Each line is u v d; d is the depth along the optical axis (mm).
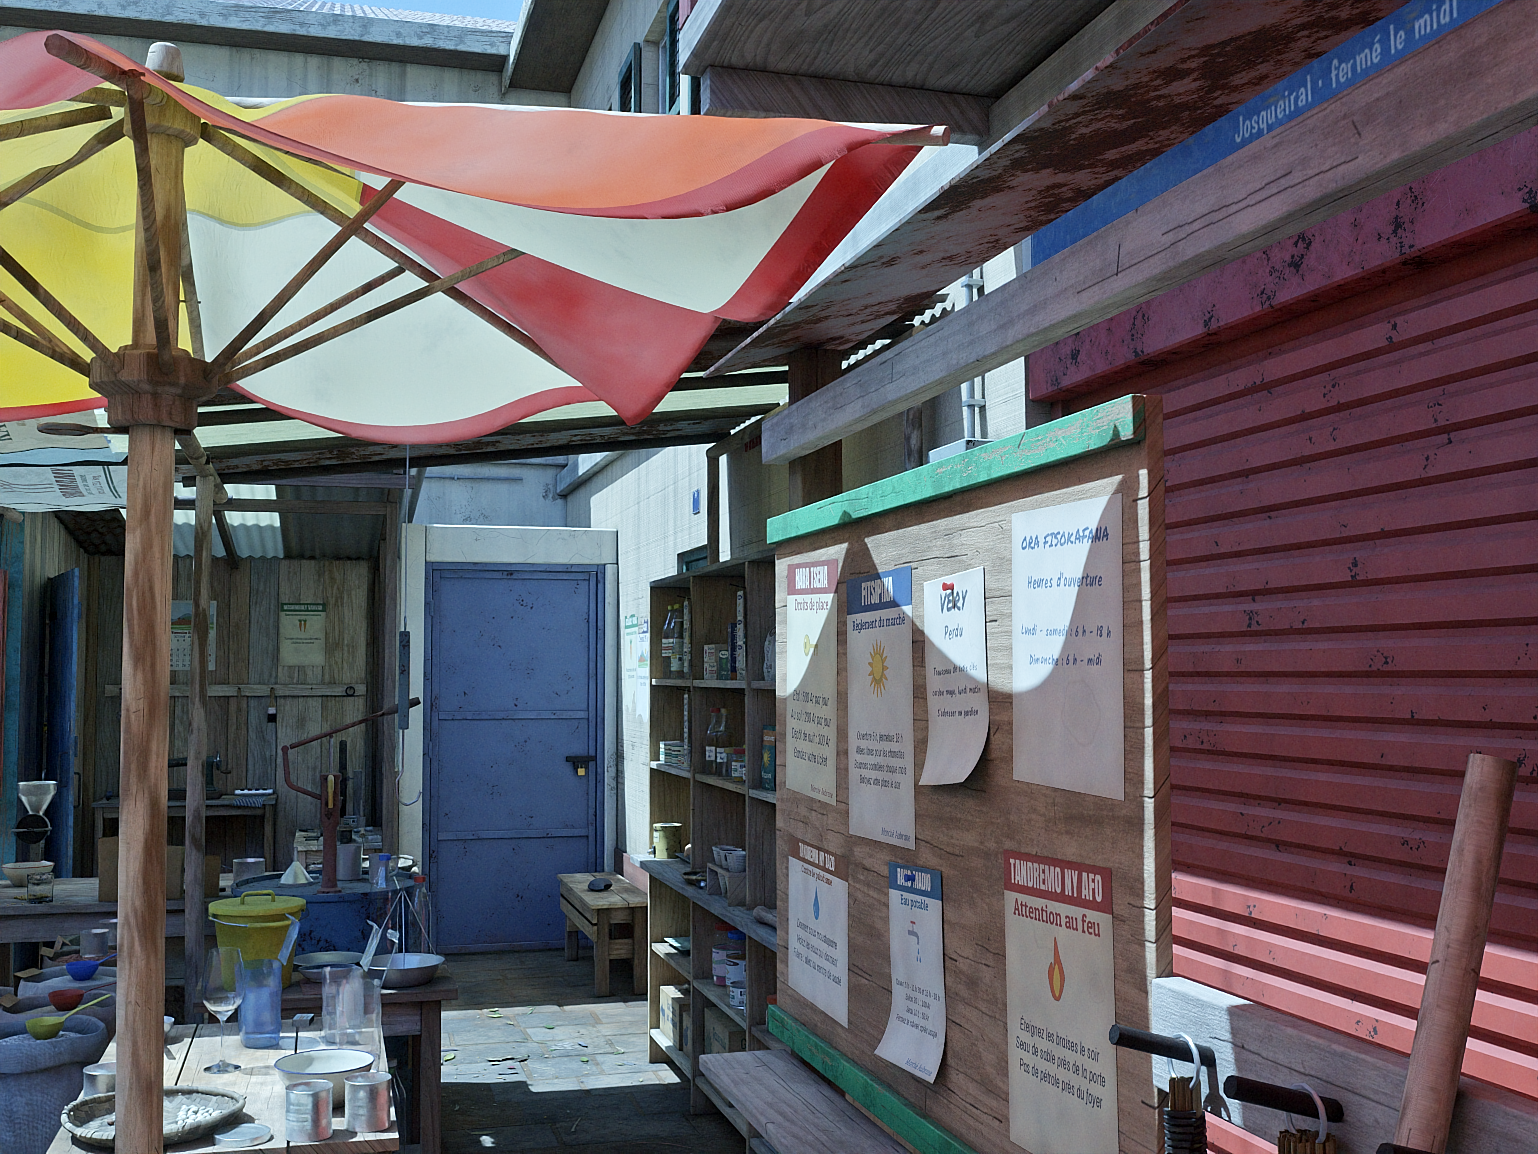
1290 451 2682
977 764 1447
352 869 4735
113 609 9395
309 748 9668
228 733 9537
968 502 1478
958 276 1794
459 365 2206
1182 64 1080
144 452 1598
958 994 1480
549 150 1310
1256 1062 997
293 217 1893
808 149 1207
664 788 5926
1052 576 1303
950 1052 1496
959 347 1470
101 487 4794
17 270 1459
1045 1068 1297
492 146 1336
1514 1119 776
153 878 1577
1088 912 1230
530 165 1293
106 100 1575
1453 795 2273
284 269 1963
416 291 1727
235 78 9857
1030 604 1343
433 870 8062
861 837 1756
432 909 8047
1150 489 1156
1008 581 1388
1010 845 1374
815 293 1674
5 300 1723
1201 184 1061
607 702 8335
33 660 7676
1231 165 1026
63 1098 3332
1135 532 1170
